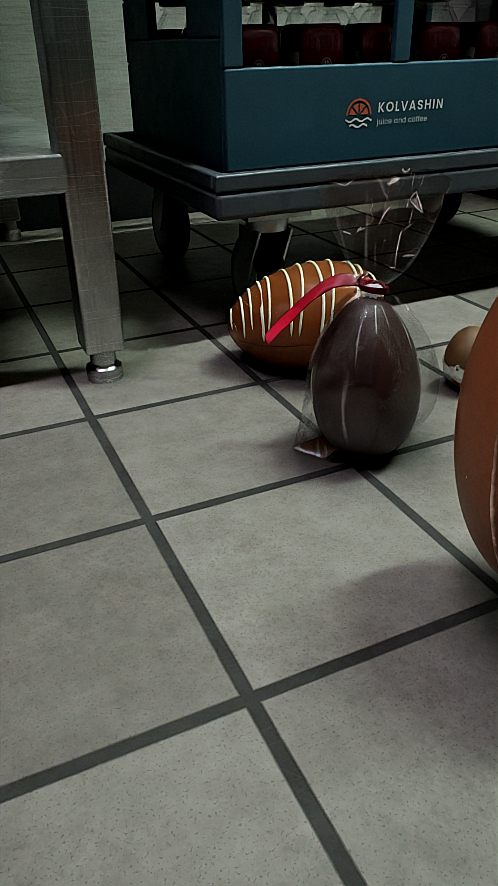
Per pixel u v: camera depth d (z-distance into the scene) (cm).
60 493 48.8
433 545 43.1
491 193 134.7
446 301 82.9
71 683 34.3
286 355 62.4
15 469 51.7
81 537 44.4
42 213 118.2
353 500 47.4
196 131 73.2
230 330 65.5
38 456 53.3
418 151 77.1
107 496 48.4
